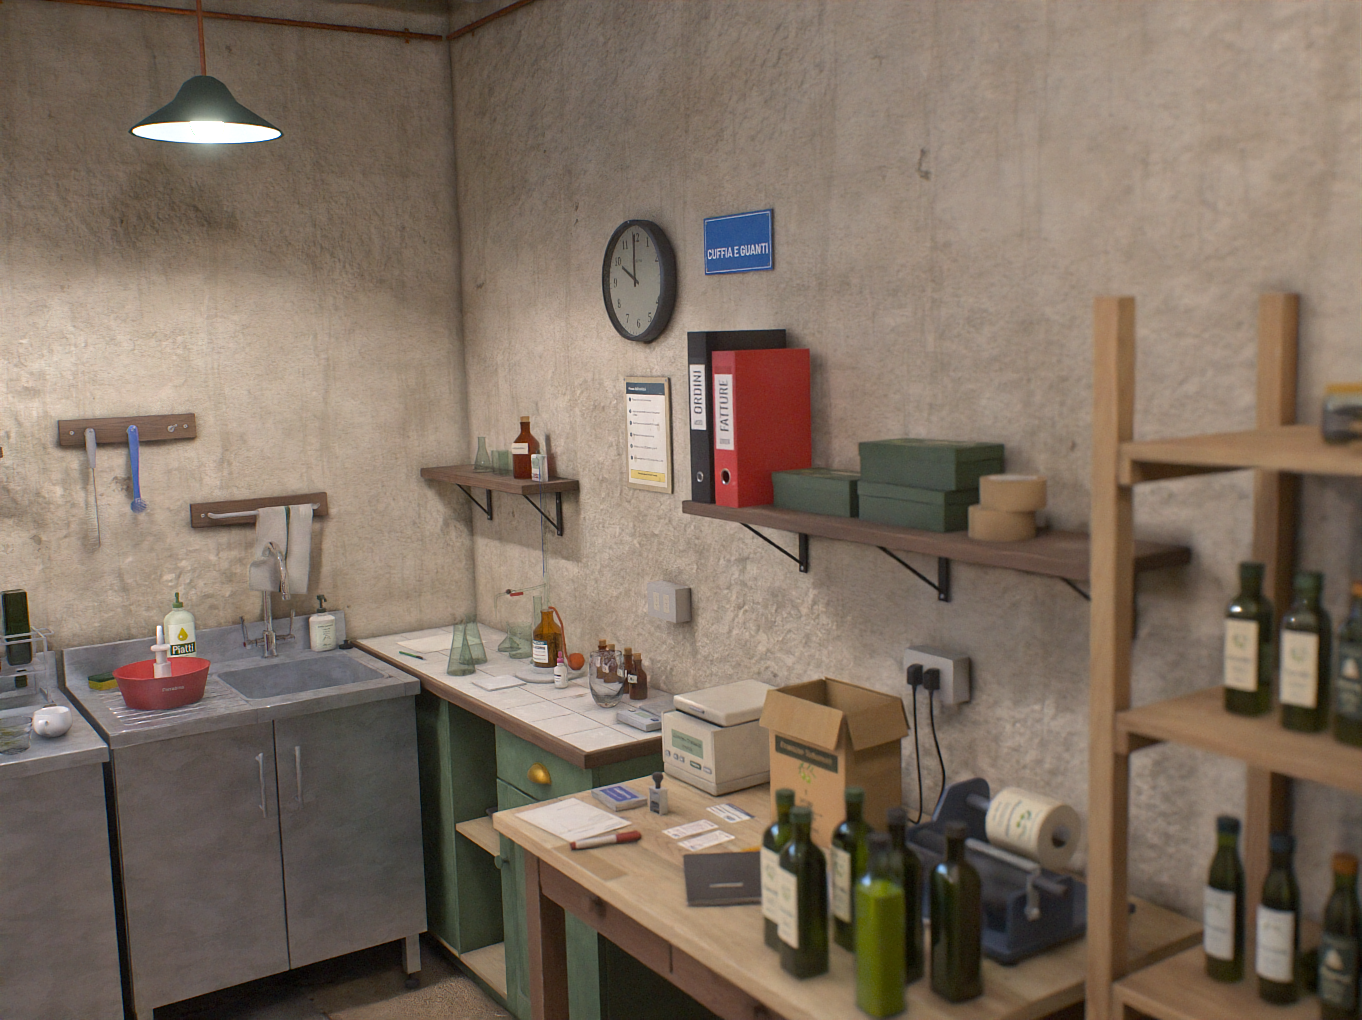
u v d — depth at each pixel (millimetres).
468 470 4153
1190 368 2128
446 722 3743
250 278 3957
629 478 3551
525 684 3624
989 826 2296
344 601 4202
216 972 3495
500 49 3946
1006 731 2528
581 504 3799
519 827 2712
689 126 3194
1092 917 1874
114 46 3700
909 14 2564
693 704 2938
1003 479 2330
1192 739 1714
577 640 3893
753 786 2915
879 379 2728
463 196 4246
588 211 3619
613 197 3507
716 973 2232
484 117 4073
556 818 2752
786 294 2950
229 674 3878
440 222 4266
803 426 2874
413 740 3741
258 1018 3710
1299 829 2044
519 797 3349
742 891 2341
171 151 3805
